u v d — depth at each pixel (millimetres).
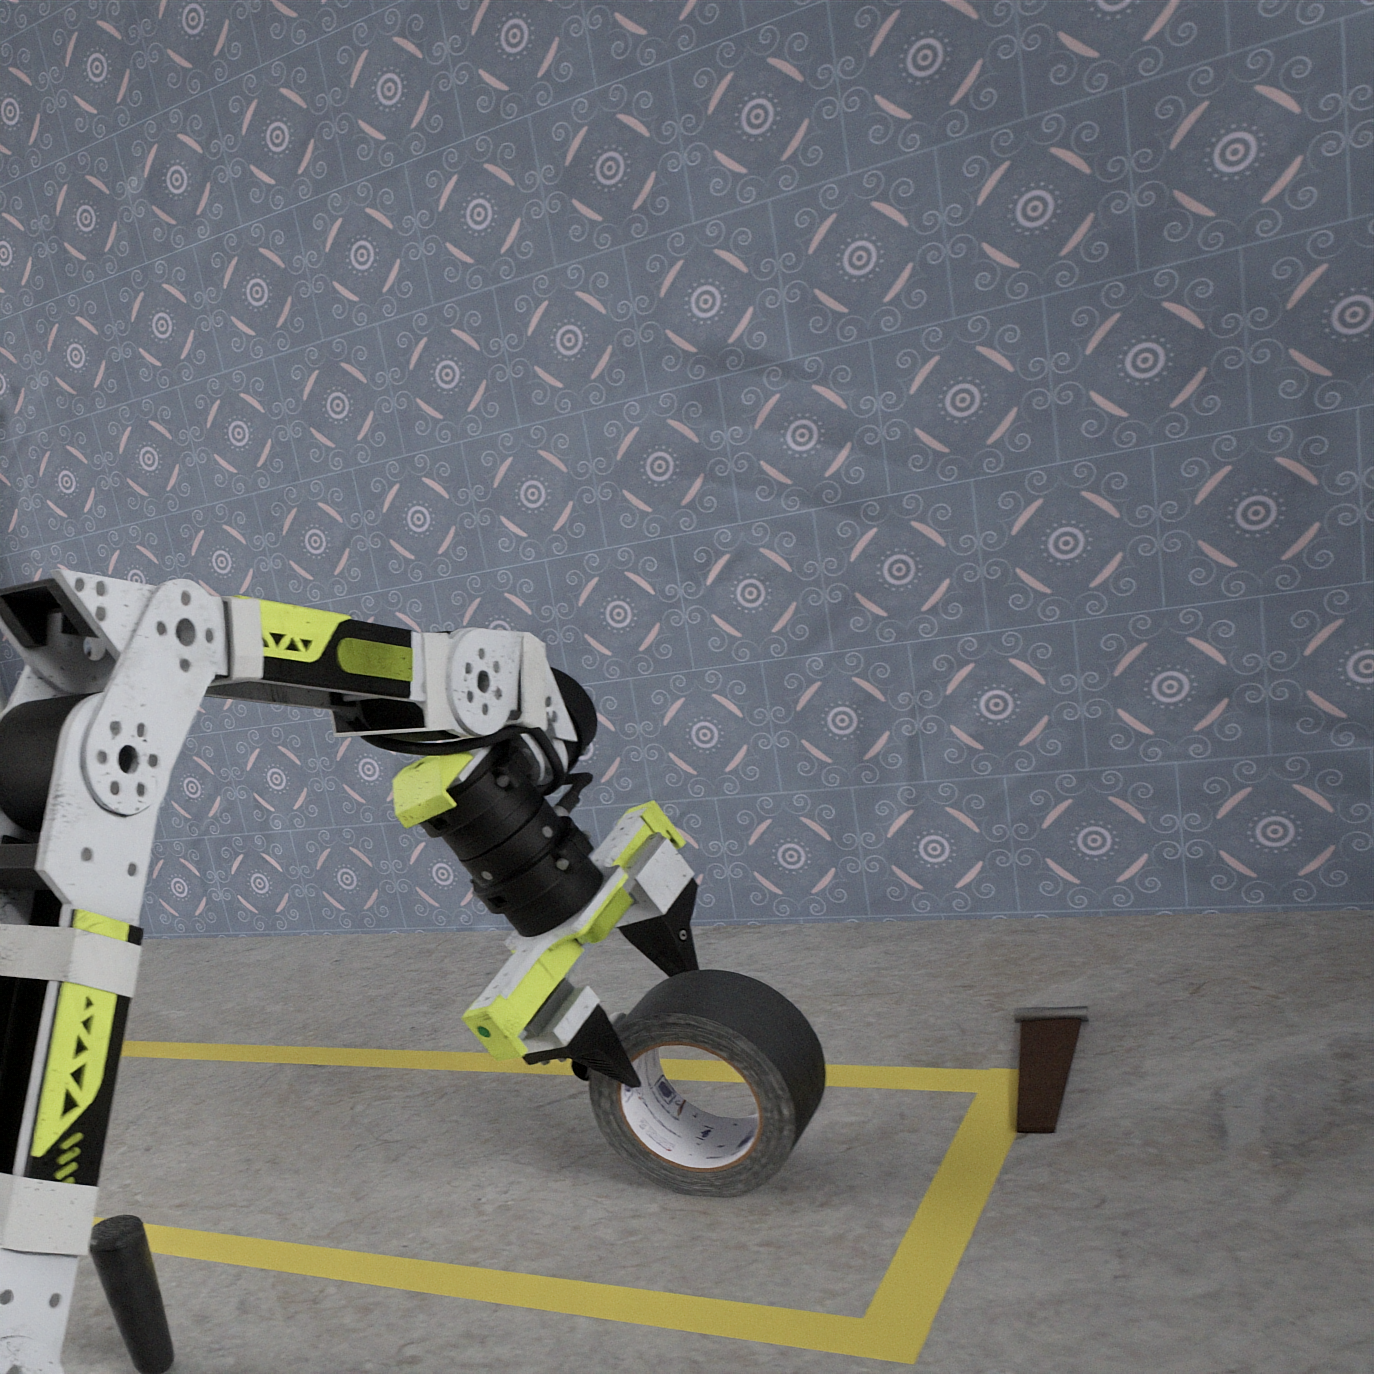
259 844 1521
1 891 671
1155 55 901
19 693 681
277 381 1313
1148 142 918
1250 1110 825
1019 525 1034
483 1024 834
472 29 1114
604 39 1066
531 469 1214
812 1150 903
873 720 1137
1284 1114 814
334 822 1458
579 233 1125
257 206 1262
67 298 1404
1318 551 946
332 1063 1210
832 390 1068
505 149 1132
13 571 1570
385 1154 1040
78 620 639
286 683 711
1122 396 974
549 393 1183
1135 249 941
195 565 1436
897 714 1126
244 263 1289
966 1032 989
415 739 830
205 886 1584
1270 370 926
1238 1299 690
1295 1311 673
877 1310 748
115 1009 643
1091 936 1073
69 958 624
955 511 1053
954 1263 767
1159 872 1066
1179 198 920
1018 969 1054
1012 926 1122
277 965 1468
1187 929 1044
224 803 1527
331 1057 1222
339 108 1192
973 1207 807
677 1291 806
